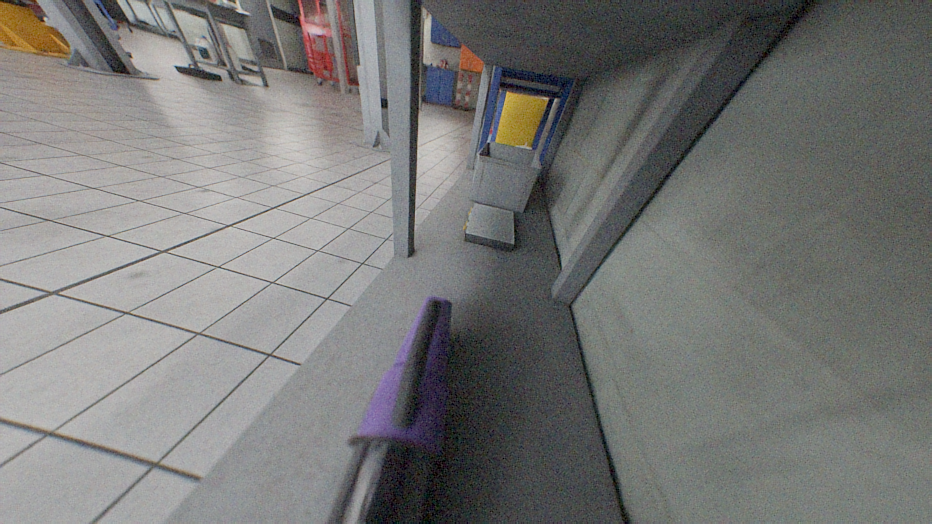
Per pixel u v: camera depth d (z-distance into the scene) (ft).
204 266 2.480
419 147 8.346
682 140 1.273
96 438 1.416
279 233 3.107
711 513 0.823
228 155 4.876
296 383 1.272
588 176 2.645
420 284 2.016
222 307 2.135
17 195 2.929
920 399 0.553
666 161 1.339
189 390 1.626
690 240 1.144
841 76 0.829
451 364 1.481
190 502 0.931
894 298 0.608
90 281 2.177
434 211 3.222
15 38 8.509
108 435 1.429
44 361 1.677
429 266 2.234
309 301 2.316
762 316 0.818
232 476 0.989
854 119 0.765
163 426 1.477
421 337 0.970
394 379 1.010
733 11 1.005
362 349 1.471
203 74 11.206
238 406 1.587
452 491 1.037
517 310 1.950
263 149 5.500
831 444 0.636
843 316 0.665
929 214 0.604
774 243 0.842
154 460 1.368
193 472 1.346
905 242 0.618
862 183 0.709
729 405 0.836
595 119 2.995
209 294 2.223
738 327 0.867
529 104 8.170
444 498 1.017
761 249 0.870
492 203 3.682
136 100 6.706
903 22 0.751
